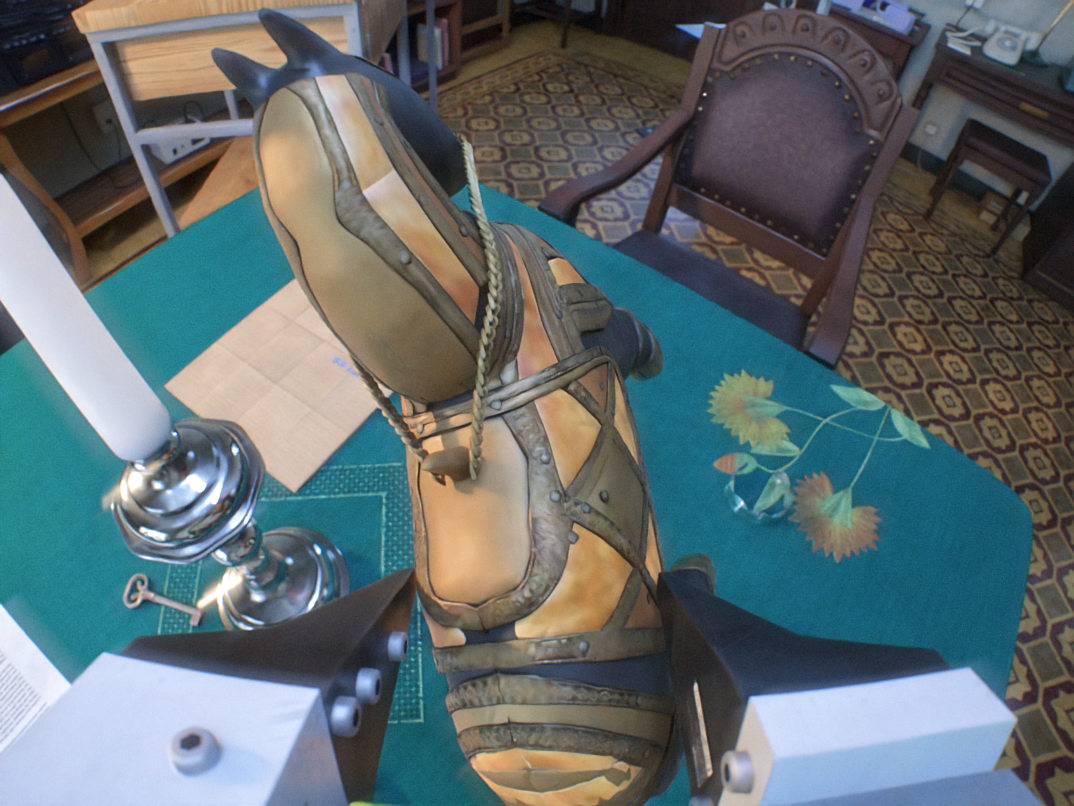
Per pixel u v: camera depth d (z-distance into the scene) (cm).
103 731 5.7
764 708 6.7
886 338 174.8
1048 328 189.4
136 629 40.1
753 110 95.7
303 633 9.0
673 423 56.2
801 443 55.6
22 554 42.3
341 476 50.4
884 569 47.3
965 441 150.6
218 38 80.5
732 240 199.4
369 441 52.8
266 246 69.1
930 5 208.5
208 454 27.6
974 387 164.6
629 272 69.0
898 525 50.2
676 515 50.1
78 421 51.5
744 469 53.3
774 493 51.9
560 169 220.0
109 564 43.0
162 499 25.8
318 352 58.4
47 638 38.3
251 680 7.4
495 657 11.2
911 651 7.7
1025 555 47.4
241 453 29.0
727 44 92.9
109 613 40.5
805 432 56.4
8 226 14.0
